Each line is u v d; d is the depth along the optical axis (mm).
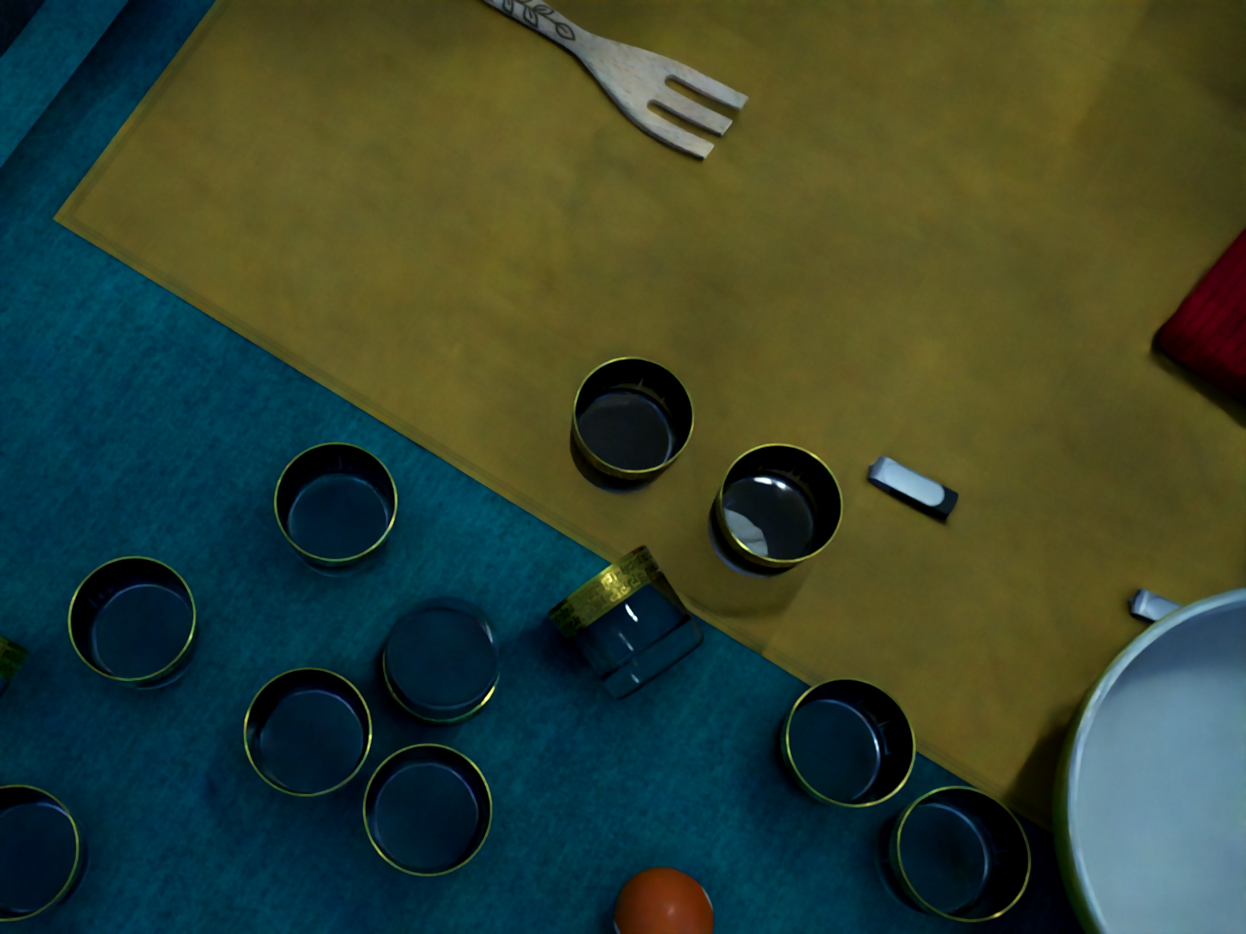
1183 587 1077
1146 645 949
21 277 1118
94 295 1115
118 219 1129
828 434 1099
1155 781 1033
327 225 1131
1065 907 1025
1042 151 1154
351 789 1034
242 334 1109
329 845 1025
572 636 1016
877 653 1062
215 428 1093
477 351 1110
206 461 1087
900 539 1082
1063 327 1122
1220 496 1093
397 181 1140
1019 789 1042
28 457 1086
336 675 985
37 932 1009
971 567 1078
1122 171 1151
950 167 1150
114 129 1147
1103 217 1143
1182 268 1134
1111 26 1180
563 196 1140
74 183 1136
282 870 1021
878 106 1161
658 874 981
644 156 1149
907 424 1102
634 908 972
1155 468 1097
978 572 1077
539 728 1046
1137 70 1171
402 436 1094
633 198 1140
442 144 1148
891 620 1068
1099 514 1089
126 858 1021
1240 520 1089
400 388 1102
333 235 1129
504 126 1152
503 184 1141
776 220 1138
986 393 1109
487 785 970
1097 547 1083
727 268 1128
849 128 1157
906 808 982
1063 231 1139
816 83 1165
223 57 1162
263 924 1013
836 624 1066
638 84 1154
